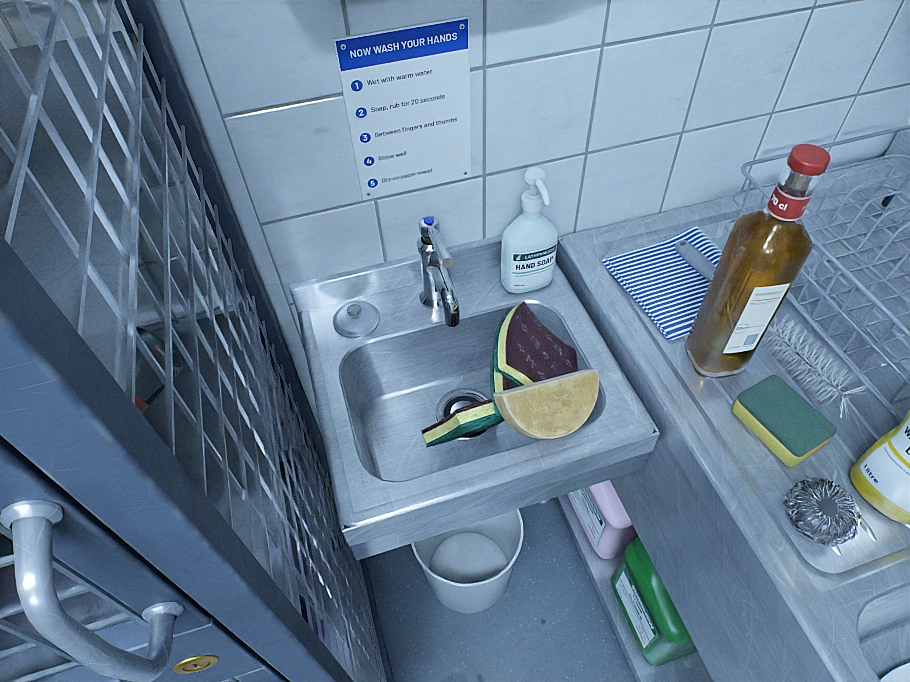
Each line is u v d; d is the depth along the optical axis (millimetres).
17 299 184
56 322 205
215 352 497
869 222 967
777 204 600
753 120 920
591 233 956
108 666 264
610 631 1428
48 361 193
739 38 804
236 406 524
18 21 557
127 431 241
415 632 1438
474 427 815
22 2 288
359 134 736
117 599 338
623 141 873
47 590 232
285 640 443
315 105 696
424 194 835
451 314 802
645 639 1163
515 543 1391
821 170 560
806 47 849
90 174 317
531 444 758
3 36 562
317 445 1120
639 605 1148
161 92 564
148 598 329
